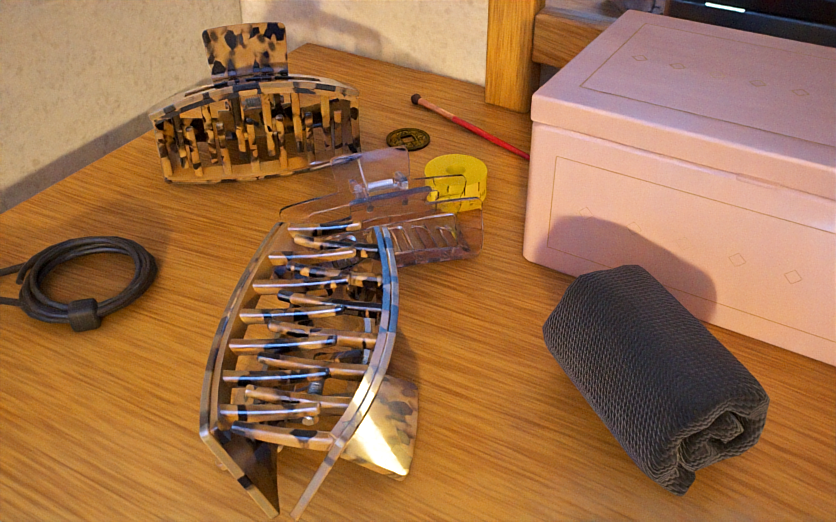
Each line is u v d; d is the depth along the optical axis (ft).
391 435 1.153
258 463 0.999
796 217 1.184
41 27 1.870
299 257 1.162
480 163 1.679
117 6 2.028
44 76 1.916
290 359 1.002
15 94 1.867
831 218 1.157
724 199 1.229
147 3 2.103
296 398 0.953
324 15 2.259
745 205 1.216
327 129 1.677
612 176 1.311
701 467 1.063
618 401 1.070
